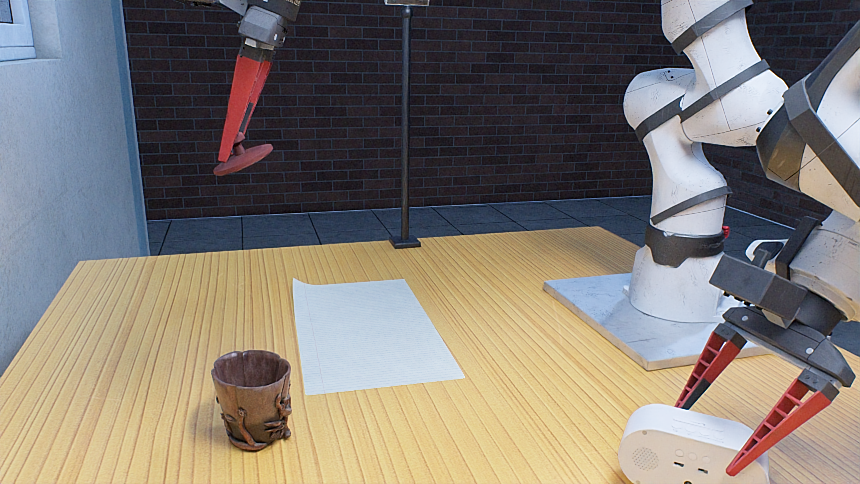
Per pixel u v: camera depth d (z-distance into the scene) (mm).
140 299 1122
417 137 4688
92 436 734
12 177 1233
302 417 780
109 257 2033
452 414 792
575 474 686
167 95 4155
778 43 4491
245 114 695
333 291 1173
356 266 1309
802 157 558
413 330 1021
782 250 638
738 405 825
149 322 1032
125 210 2347
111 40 2288
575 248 1454
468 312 1095
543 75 4818
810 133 545
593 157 5128
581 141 5059
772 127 573
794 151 560
